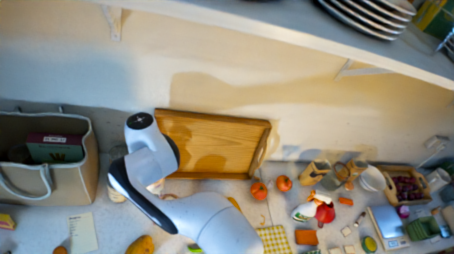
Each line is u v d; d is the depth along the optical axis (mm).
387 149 1454
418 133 1375
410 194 1480
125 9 624
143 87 827
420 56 537
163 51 739
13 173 672
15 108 731
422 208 1502
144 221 939
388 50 474
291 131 1156
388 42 508
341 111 1103
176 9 320
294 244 1084
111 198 927
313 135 1211
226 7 346
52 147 792
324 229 1180
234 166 1171
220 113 985
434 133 1410
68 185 769
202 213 521
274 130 1128
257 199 1138
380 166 1525
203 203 536
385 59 446
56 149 803
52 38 638
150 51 731
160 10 317
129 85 811
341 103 1061
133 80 799
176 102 903
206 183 1124
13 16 565
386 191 1455
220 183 1148
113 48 701
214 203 536
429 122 1304
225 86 884
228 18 343
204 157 1093
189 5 319
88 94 806
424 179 1558
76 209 880
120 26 652
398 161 1611
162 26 679
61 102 808
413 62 488
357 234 1223
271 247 1037
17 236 756
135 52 725
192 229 523
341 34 433
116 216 915
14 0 536
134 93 839
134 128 642
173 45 730
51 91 767
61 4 577
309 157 1367
